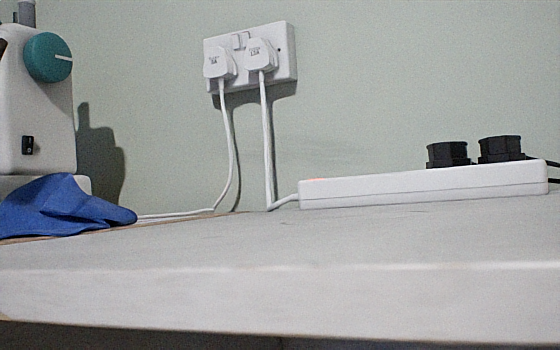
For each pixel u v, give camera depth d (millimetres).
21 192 592
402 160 752
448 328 145
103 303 199
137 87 961
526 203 409
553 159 669
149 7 950
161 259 215
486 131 704
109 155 988
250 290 172
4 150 703
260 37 783
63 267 214
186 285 183
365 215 423
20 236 560
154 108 944
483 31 707
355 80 783
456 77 721
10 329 384
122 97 976
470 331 143
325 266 161
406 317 150
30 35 749
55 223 574
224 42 841
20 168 718
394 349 678
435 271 147
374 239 225
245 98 863
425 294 148
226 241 277
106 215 600
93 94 1007
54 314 210
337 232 277
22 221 563
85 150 1014
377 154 768
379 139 766
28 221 566
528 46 683
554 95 669
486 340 141
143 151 954
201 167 900
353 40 785
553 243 166
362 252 184
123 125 974
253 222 455
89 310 202
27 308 217
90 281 202
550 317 134
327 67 802
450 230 239
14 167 710
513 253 153
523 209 342
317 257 180
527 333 136
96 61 1004
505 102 694
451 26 725
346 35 790
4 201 564
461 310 144
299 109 822
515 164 550
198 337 582
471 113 713
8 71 713
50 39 741
